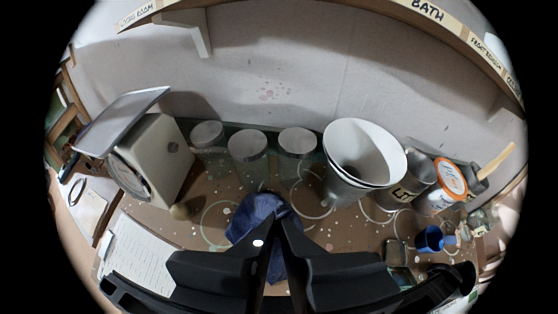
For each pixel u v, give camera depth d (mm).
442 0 93
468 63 145
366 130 276
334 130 267
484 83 149
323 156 396
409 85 232
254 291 50
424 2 63
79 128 568
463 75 168
